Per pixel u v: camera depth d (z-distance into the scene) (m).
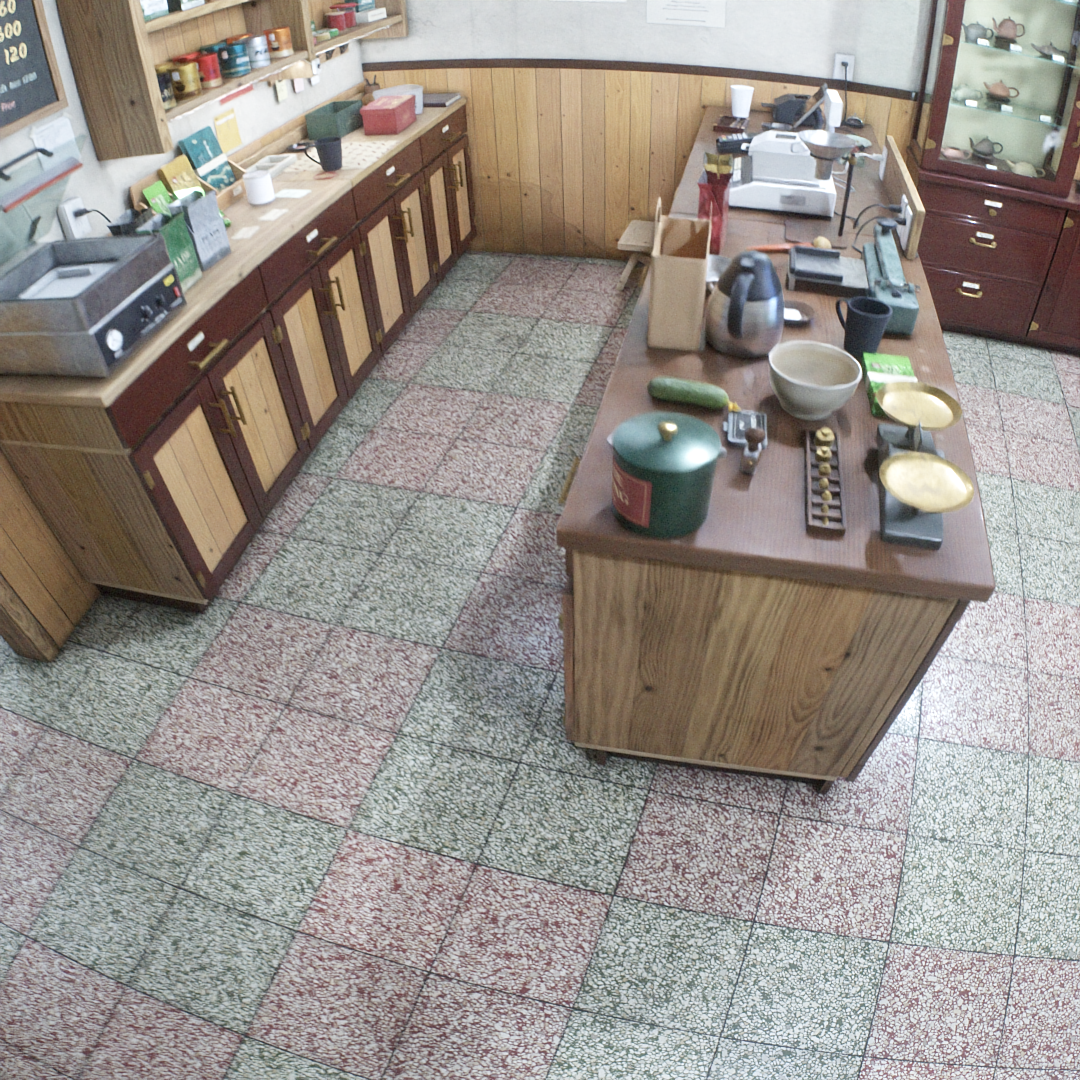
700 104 3.105
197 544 2.148
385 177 2.738
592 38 2.956
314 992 1.574
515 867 1.796
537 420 2.935
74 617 2.303
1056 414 2.945
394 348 3.311
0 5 1.365
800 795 1.896
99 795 1.916
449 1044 1.494
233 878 1.769
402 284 3.120
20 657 2.234
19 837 1.815
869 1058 1.416
